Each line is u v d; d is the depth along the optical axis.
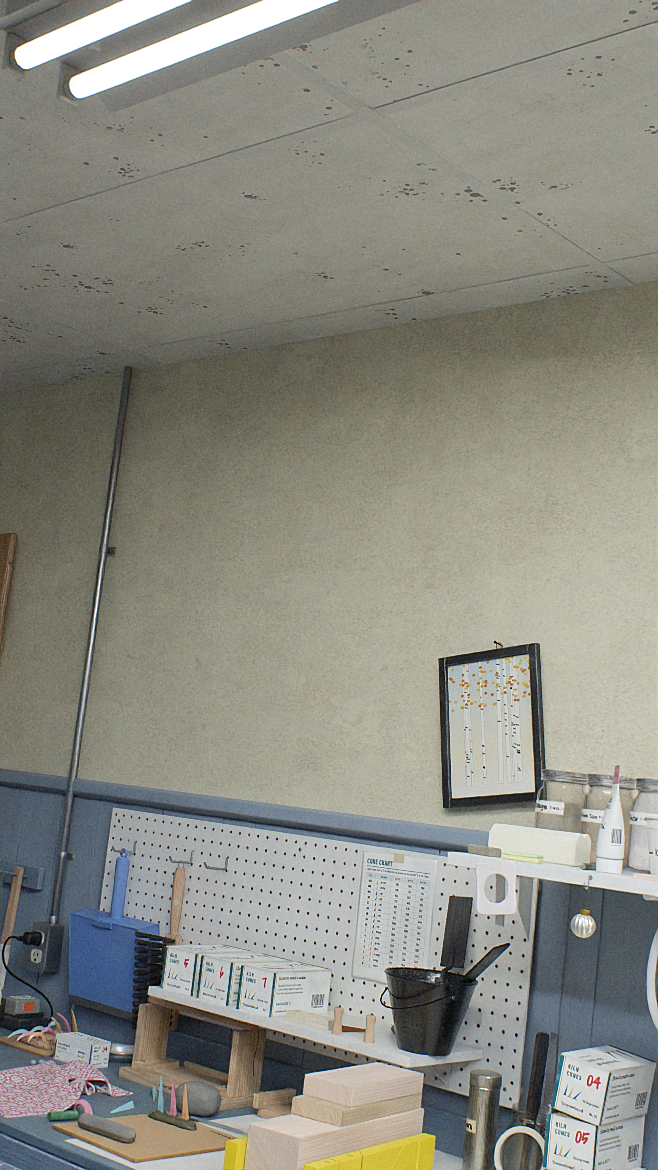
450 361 2.705
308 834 2.720
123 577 3.239
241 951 2.663
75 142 2.145
